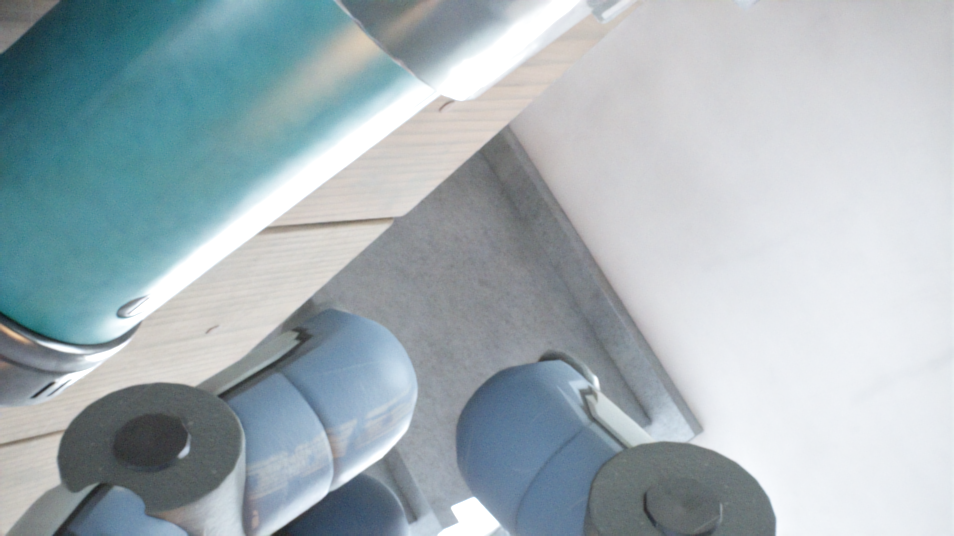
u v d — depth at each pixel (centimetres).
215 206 27.3
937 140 147.9
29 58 27.3
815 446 158.0
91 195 26.8
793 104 156.3
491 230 165.3
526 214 173.3
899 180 150.4
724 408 163.8
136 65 25.8
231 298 54.9
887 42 150.0
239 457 11.7
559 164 173.6
